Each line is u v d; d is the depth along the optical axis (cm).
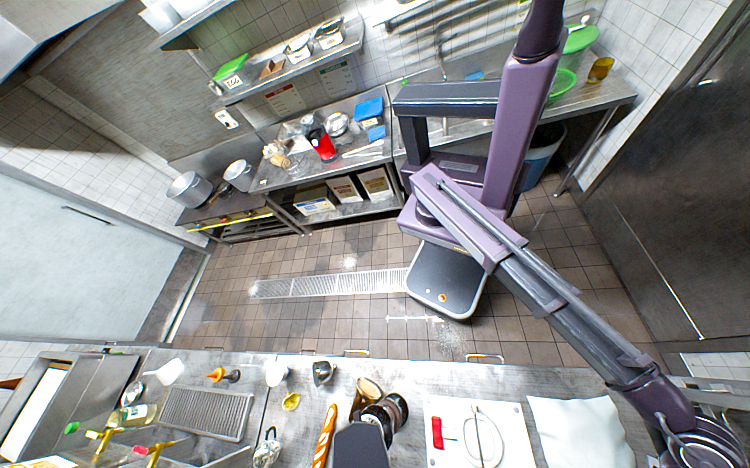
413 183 66.8
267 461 68.2
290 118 170.5
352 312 172.8
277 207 186.9
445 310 128.1
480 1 112.3
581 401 56.4
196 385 97.9
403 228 81.1
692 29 77.2
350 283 186.2
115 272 197.9
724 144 73.5
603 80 105.5
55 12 85.8
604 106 100.7
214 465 66.1
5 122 146.8
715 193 78.0
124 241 206.4
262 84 124.1
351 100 156.2
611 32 110.1
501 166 54.1
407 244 186.4
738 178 71.1
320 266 206.1
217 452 80.8
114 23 123.9
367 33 125.1
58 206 172.2
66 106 169.4
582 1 110.8
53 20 85.1
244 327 200.7
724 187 75.2
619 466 48.0
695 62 77.4
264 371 90.4
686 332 94.1
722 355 81.8
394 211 208.9
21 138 152.4
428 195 61.7
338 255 205.4
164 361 111.0
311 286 198.2
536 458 54.6
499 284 147.4
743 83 66.4
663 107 91.0
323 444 69.0
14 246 151.1
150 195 220.2
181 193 194.3
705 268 84.2
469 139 118.6
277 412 80.8
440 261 143.7
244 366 94.6
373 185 178.5
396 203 183.7
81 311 176.1
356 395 68.5
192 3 115.3
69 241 175.2
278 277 216.9
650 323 111.2
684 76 81.5
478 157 80.4
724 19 67.6
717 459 26.6
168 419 93.7
